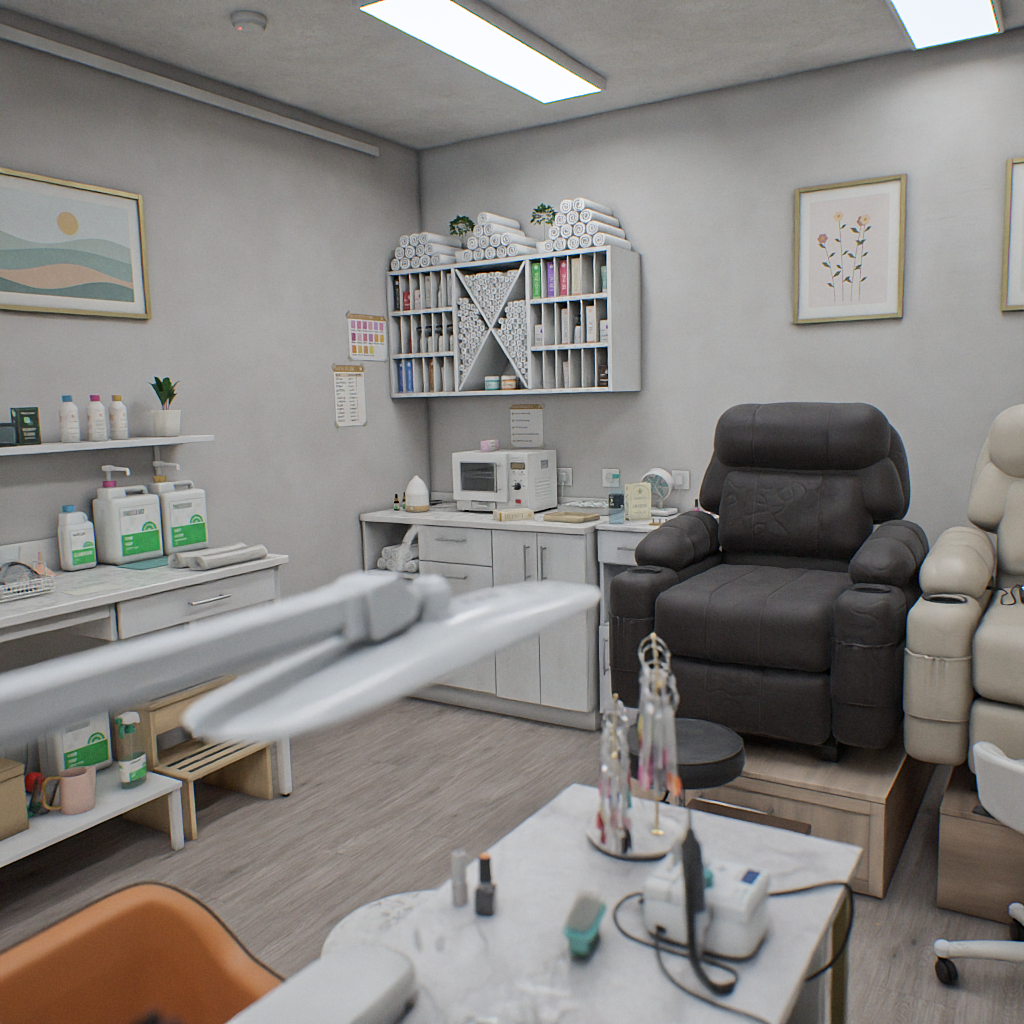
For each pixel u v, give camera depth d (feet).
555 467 14.526
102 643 10.856
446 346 14.518
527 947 3.569
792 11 10.166
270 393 12.905
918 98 11.460
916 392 11.883
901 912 8.385
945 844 8.332
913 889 8.763
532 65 11.219
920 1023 6.919
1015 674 7.829
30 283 9.882
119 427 10.447
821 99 12.052
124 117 10.786
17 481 9.902
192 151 11.614
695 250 13.181
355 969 3.202
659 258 13.478
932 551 9.190
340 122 13.783
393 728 13.419
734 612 9.083
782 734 9.030
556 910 3.820
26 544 9.978
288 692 2.148
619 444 14.180
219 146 11.966
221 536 12.285
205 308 11.894
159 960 4.216
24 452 9.281
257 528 12.815
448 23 9.895
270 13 9.859
